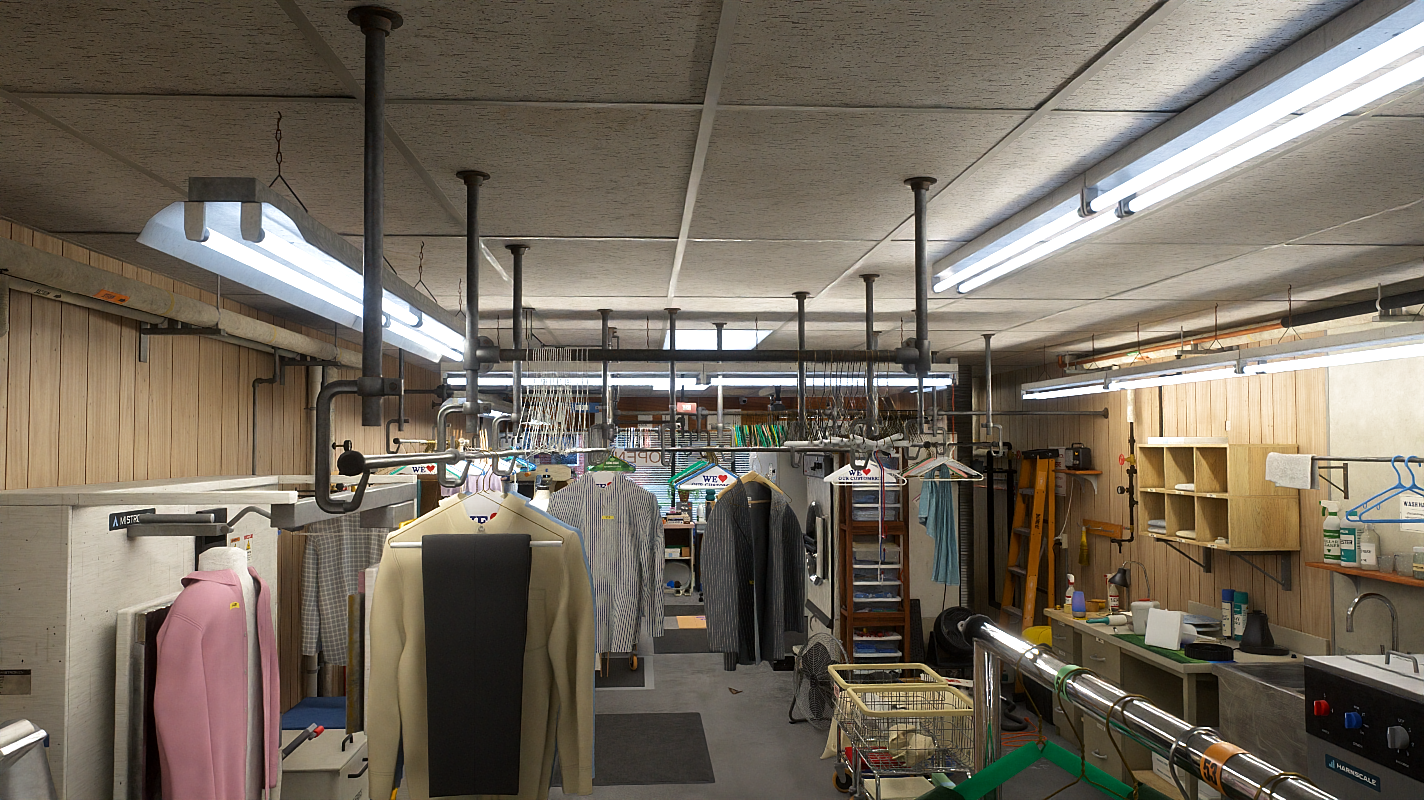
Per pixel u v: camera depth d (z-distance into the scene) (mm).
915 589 7375
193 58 1644
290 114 1919
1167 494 5468
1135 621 5325
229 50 1612
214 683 2634
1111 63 1676
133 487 2842
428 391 6664
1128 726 814
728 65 1676
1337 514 4641
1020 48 1608
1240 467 4888
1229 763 682
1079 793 5560
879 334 5819
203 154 2179
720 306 4596
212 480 3396
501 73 1712
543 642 2483
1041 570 8064
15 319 2854
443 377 4839
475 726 2359
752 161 2245
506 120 1957
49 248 3018
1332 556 4514
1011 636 1105
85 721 2591
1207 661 4697
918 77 1734
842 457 7330
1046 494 7963
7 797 2256
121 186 2453
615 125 1990
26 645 2500
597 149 2149
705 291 4163
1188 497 5474
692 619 11067
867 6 1447
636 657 8597
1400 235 3077
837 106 1884
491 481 7546
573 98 1838
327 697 5147
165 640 2600
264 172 2323
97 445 3285
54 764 2494
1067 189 2418
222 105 1867
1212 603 5655
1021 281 3917
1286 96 1597
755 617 4196
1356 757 2563
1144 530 5755
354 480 3933
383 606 2456
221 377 4259
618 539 4503
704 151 2163
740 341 6200
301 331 5269
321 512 2804
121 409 3437
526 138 2071
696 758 6176
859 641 7337
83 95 1808
